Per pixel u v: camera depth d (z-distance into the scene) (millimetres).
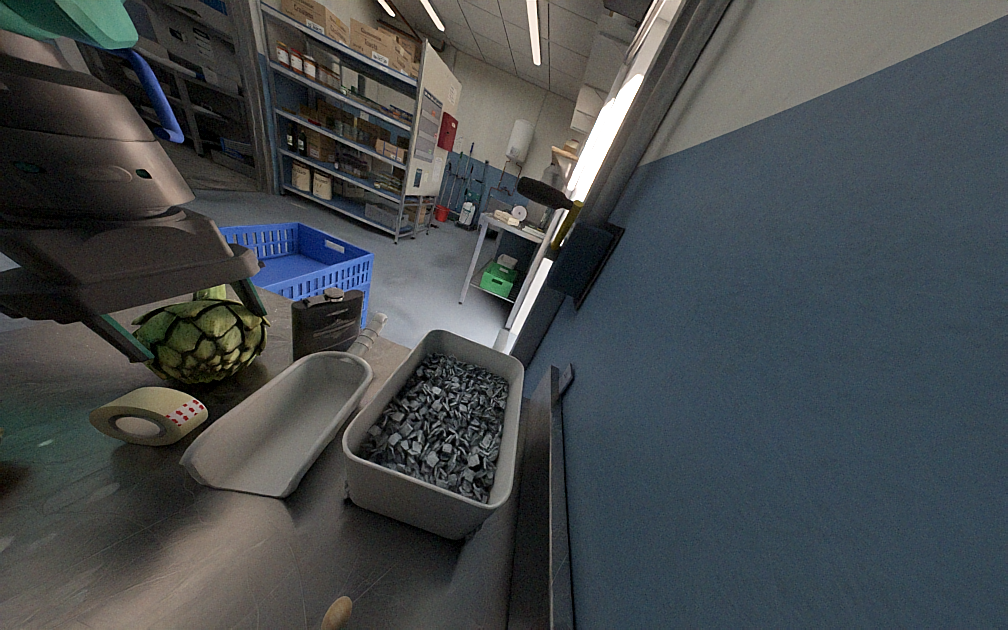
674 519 138
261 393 256
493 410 330
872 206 116
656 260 266
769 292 138
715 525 120
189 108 2979
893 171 116
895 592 79
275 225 1095
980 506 74
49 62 174
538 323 661
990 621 70
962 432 78
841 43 173
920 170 109
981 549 72
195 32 3153
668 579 131
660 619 129
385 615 205
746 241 167
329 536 228
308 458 226
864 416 93
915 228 102
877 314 100
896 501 82
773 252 146
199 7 3051
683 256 224
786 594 95
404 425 279
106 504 212
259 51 2478
